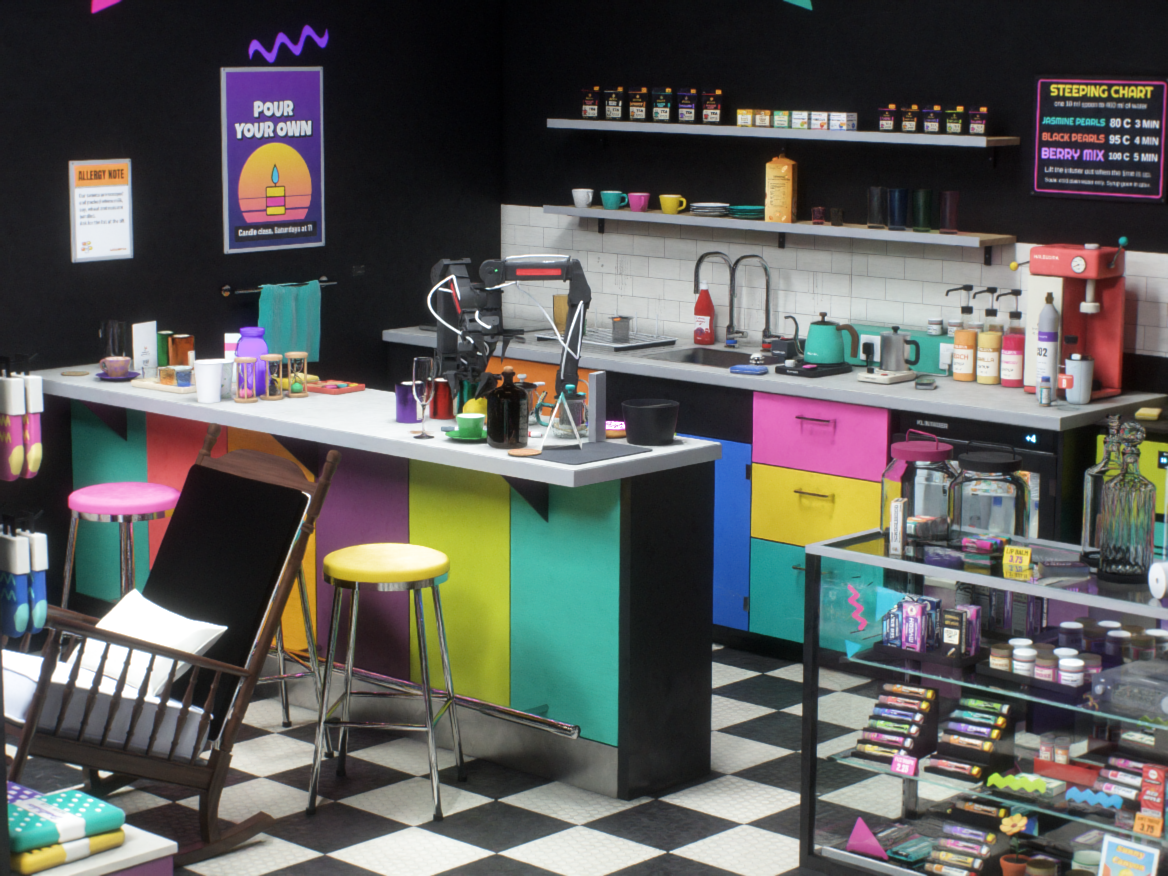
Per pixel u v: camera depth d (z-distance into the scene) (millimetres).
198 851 6003
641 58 8795
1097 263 7291
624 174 8917
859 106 8171
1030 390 7496
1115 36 7490
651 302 8891
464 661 6866
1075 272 7334
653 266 8864
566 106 9071
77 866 4736
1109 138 7532
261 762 6825
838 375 7882
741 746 7003
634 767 6500
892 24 8042
